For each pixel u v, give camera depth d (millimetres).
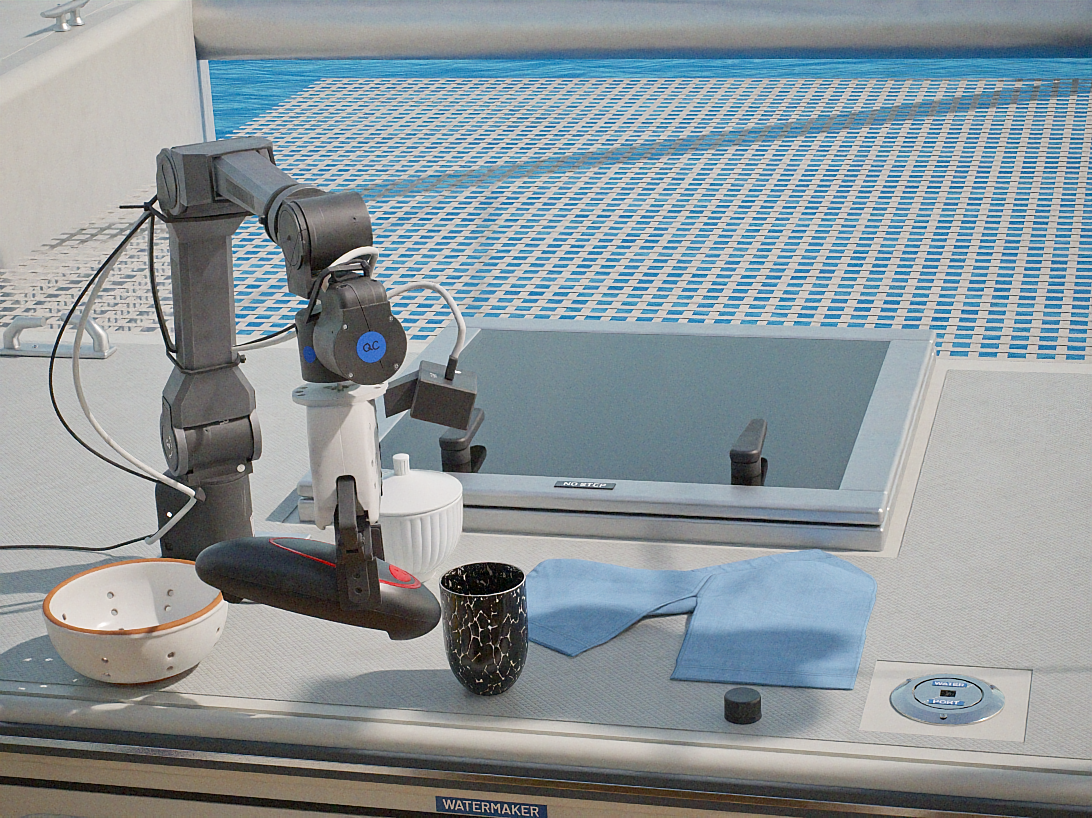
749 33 5762
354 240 1714
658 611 2028
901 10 5660
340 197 1721
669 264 4178
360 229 1714
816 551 2149
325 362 1699
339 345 1668
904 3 5663
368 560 1741
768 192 4651
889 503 2204
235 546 1772
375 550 1835
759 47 5780
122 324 3989
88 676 1939
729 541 2185
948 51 5674
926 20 5643
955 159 4841
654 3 5826
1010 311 3807
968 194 4560
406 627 1787
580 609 2031
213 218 1985
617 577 2085
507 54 5966
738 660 1935
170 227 2009
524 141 5216
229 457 2122
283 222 1726
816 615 2012
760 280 4050
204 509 2125
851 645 1951
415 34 5983
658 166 4916
